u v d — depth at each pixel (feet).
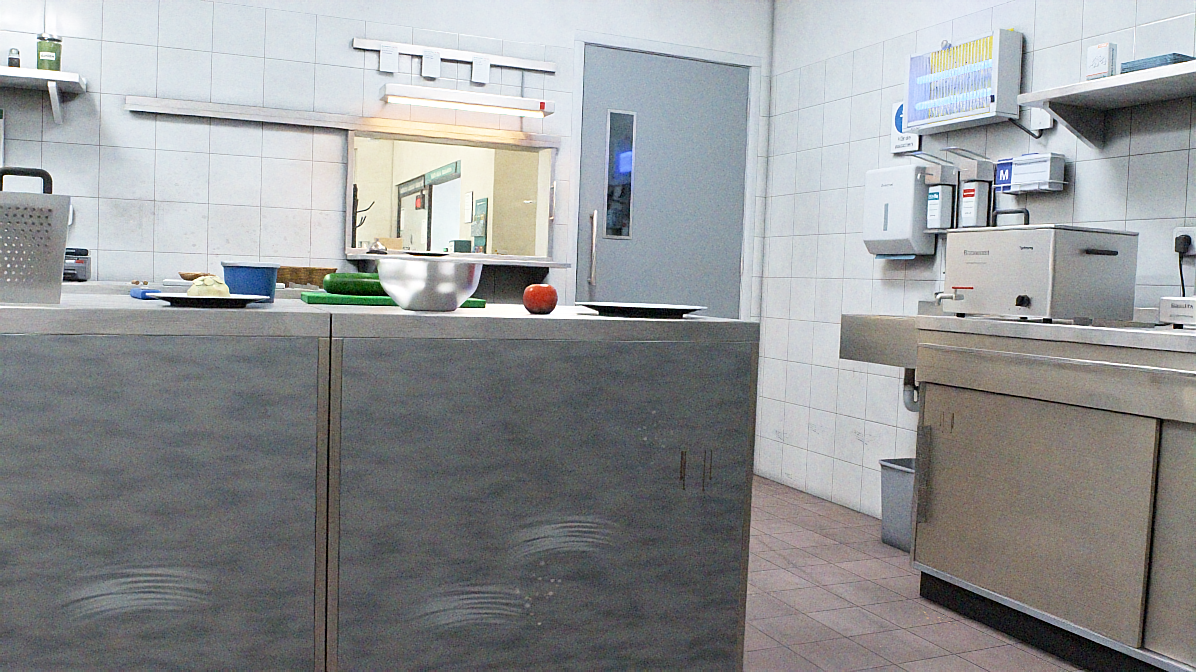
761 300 15.820
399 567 5.211
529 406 5.446
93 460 4.576
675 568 5.894
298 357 4.927
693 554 5.938
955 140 11.806
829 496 14.077
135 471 4.654
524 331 5.403
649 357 5.724
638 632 5.823
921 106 11.955
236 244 12.567
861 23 13.493
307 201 12.887
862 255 13.449
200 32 12.208
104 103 11.826
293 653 5.016
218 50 12.310
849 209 13.725
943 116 11.449
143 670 4.726
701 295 15.431
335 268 12.100
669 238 15.135
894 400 12.802
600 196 14.623
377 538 5.153
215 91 12.332
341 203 13.066
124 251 12.038
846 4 13.807
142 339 4.628
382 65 13.077
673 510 5.860
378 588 5.173
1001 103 10.713
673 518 5.864
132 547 4.671
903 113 12.103
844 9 13.849
